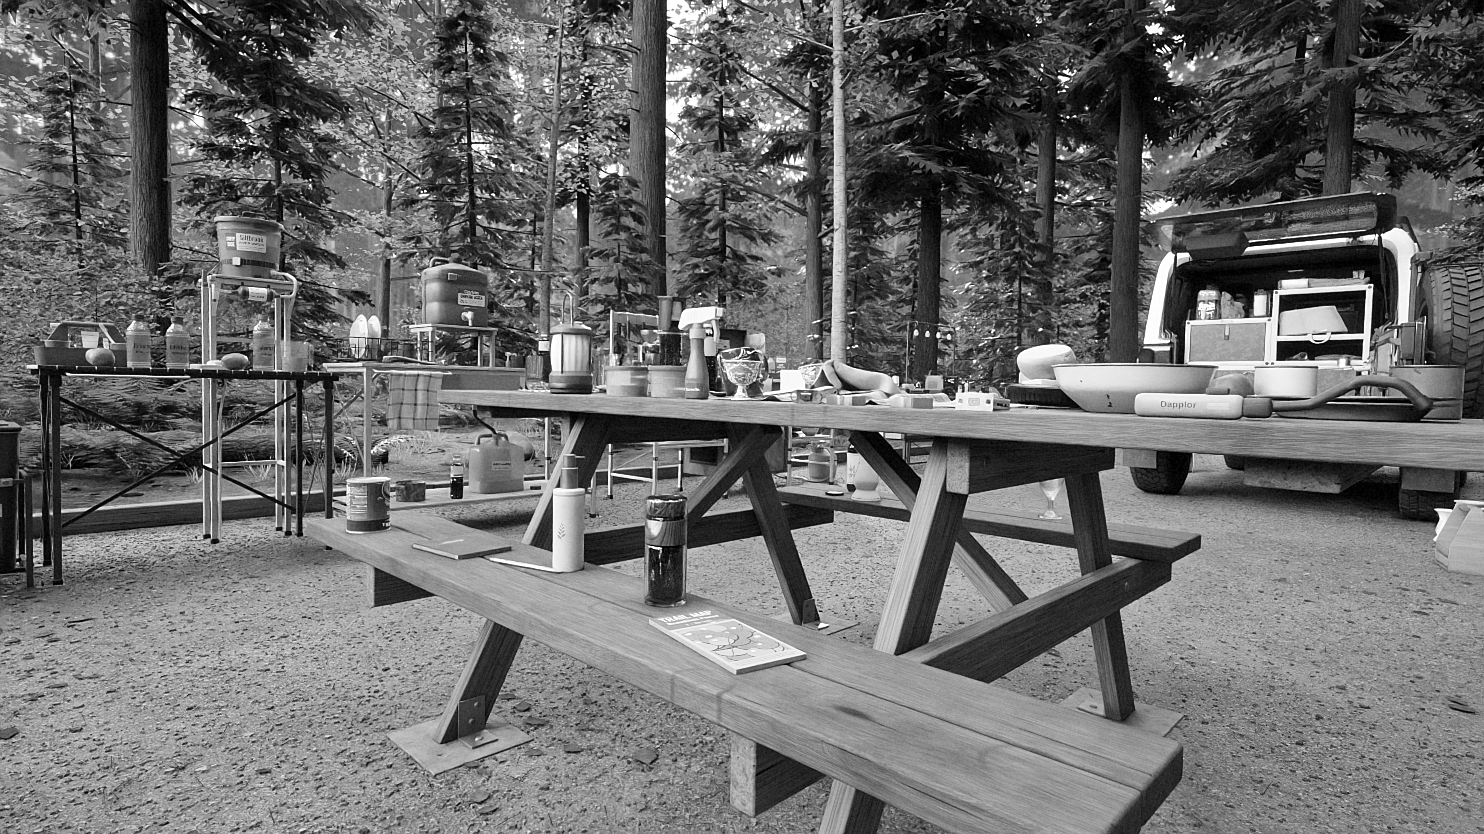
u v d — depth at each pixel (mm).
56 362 2950
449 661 2123
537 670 2069
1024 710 815
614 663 975
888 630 1103
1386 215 4424
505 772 1527
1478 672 2226
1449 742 1765
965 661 1155
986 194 13415
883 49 12342
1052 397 1321
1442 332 3696
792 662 942
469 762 1556
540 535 1781
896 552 3669
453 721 1648
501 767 1546
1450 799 1507
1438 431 733
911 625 1112
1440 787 1558
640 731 1718
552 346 1882
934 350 12990
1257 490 6445
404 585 1597
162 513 3925
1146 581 1779
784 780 858
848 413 1207
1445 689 2088
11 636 2252
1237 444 845
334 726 1715
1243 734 1769
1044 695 1974
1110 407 1125
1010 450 1235
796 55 12904
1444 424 918
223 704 1808
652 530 1160
